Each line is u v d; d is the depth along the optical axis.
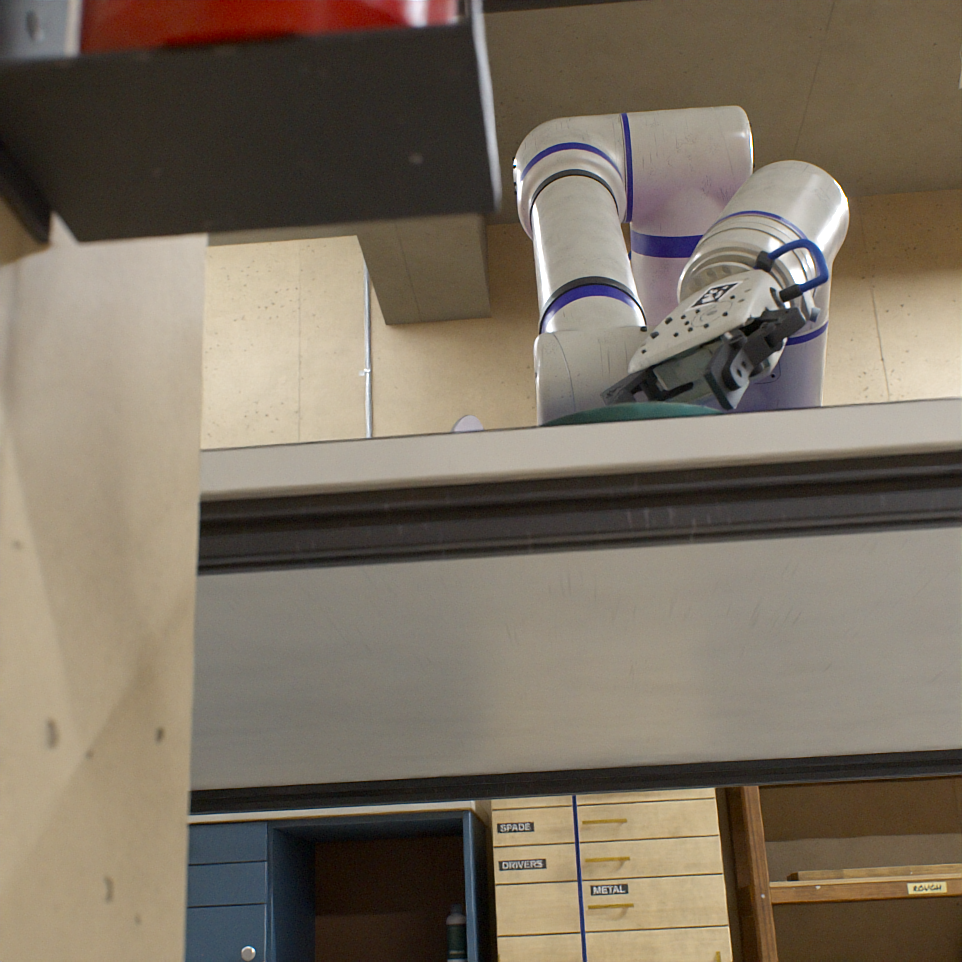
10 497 0.357
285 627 0.969
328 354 4.242
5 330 0.361
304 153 0.365
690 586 0.908
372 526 0.681
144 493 0.473
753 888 3.209
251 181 0.377
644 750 1.696
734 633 1.057
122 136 0.354
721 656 1.142
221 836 3.181
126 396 0.460
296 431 4.158
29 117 0.344
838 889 3.180
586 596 0.922
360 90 0.339
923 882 3.171
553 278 1.245
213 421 4.191
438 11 0.352
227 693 1.203
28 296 0.379
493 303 4.261
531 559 0.826
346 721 1.379
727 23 3.447
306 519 0.691
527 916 3.123
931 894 3.160
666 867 3.137
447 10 0.362
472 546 0.681
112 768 0.422
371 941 3.599
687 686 1.273
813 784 3.651
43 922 0.360
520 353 4.192
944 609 1.009
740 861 3.555
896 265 4.199
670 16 3.411
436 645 1.050
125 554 0.448
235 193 0.382
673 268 1.596
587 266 1.230
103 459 0.432
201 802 1.886
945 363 4.072
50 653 0.377
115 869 0.418
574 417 0.730
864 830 3.619
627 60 3.574
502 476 0.677
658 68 3.613
